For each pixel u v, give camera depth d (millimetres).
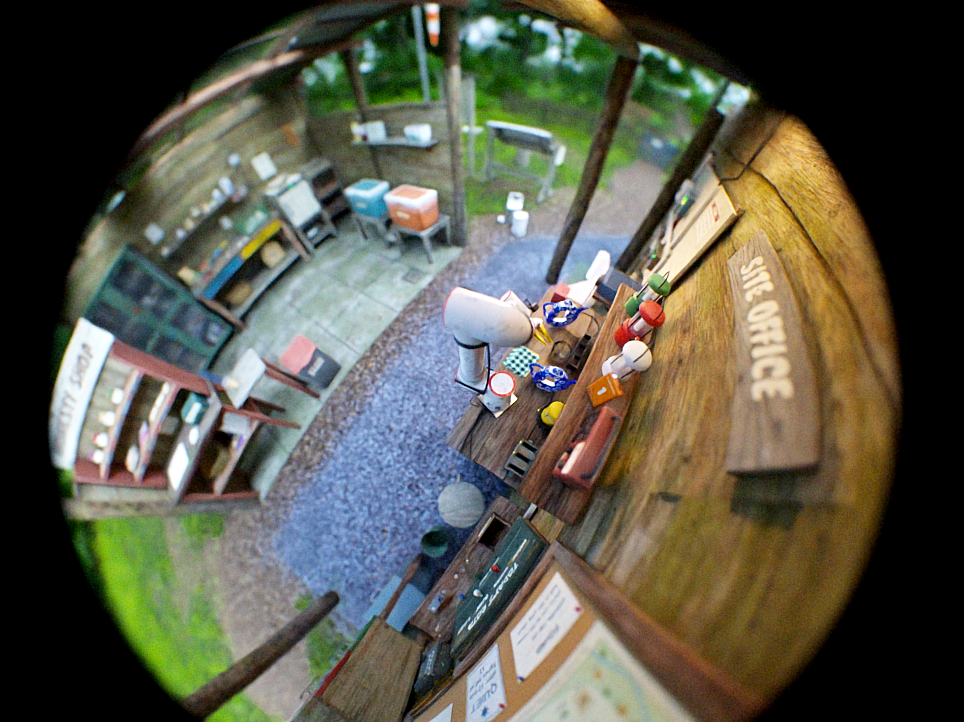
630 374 613
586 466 462
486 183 3100
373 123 1248
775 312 189
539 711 163
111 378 397
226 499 1284
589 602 282
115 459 459
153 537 1277
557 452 591
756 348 220
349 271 2450
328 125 1431
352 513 1685
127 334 827
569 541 529
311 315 2256
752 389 210
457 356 2084
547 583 423
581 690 156
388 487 1747
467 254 2503
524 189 3063
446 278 2382
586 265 1676
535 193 3044
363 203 1983
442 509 1281
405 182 1982
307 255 2454
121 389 473
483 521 940
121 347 415
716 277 429
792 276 171
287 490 1692
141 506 535
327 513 1651
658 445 432
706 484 255
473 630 476
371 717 294
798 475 115
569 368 1152
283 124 1209
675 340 558
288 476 1731
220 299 1992
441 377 2028
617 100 608
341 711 266
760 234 230
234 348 2156
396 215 1962
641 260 1389
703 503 240
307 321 2231
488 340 550
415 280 2370
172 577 1163
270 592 1366
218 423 1048
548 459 585
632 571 292
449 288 2335
